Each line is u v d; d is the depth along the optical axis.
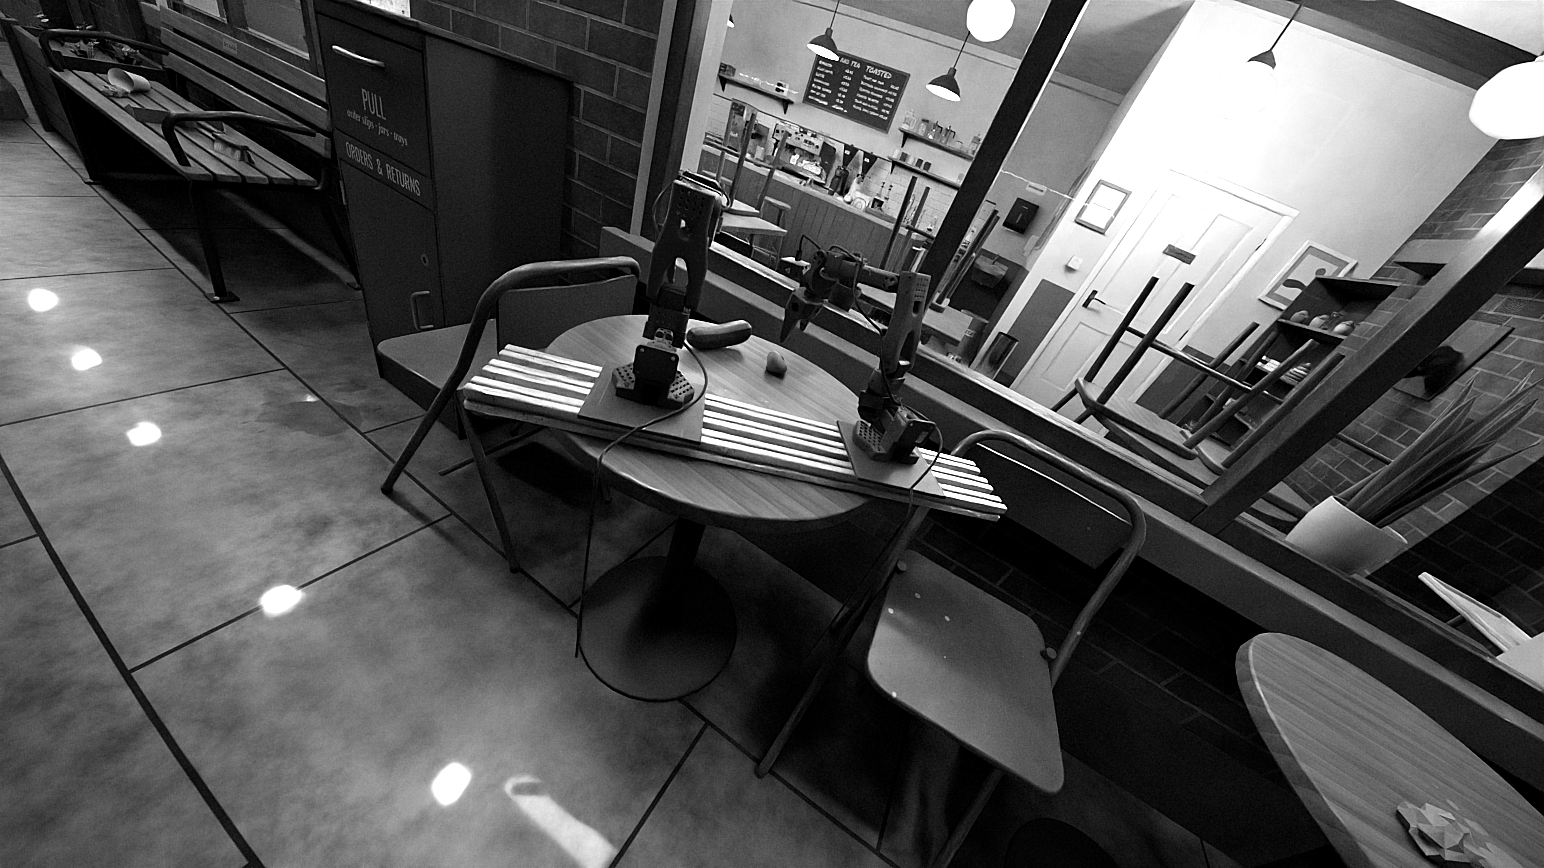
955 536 1.111
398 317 1.270
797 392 0.822
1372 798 0.467
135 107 1.430
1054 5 0.686
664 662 1.031
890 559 0.897
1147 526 0.852
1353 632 0.751
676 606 1.068
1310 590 0.825
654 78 1.009
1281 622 0.802
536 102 1.057
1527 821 0.521
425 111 0.892
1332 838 0.430
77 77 1.619
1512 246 0.550
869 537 1.235
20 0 3.029
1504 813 0.520
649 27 0.959
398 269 1.171
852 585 1.335
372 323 1.361
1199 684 0.967
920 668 0.736
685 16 0.951
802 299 0.709
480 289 1.190
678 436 0.525
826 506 0.573
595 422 0.515
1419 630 0.767
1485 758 0.714
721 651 1.109
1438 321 0.616
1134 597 0.963
